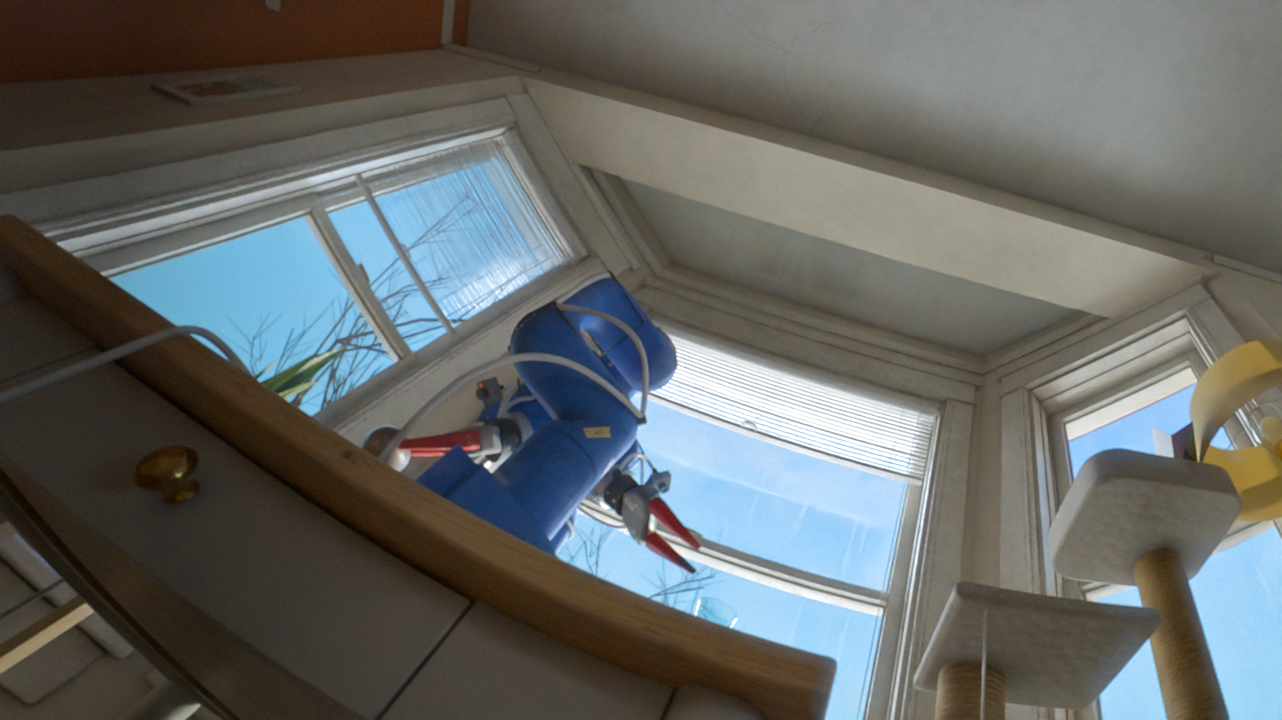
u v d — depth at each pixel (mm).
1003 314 2418
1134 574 921
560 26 1994
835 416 1834
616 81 2083
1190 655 686
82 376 158
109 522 122
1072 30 2038
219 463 182
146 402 176
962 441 1864
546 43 2015
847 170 1953
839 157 1997
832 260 2343
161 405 181
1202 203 2253
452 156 1517
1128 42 2049
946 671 609
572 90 1840
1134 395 2052
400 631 178
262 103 853
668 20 2007
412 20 1638
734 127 1974
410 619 186
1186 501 859
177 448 155
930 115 2146
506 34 1991
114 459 142
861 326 2403
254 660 146
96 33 586
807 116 2146
